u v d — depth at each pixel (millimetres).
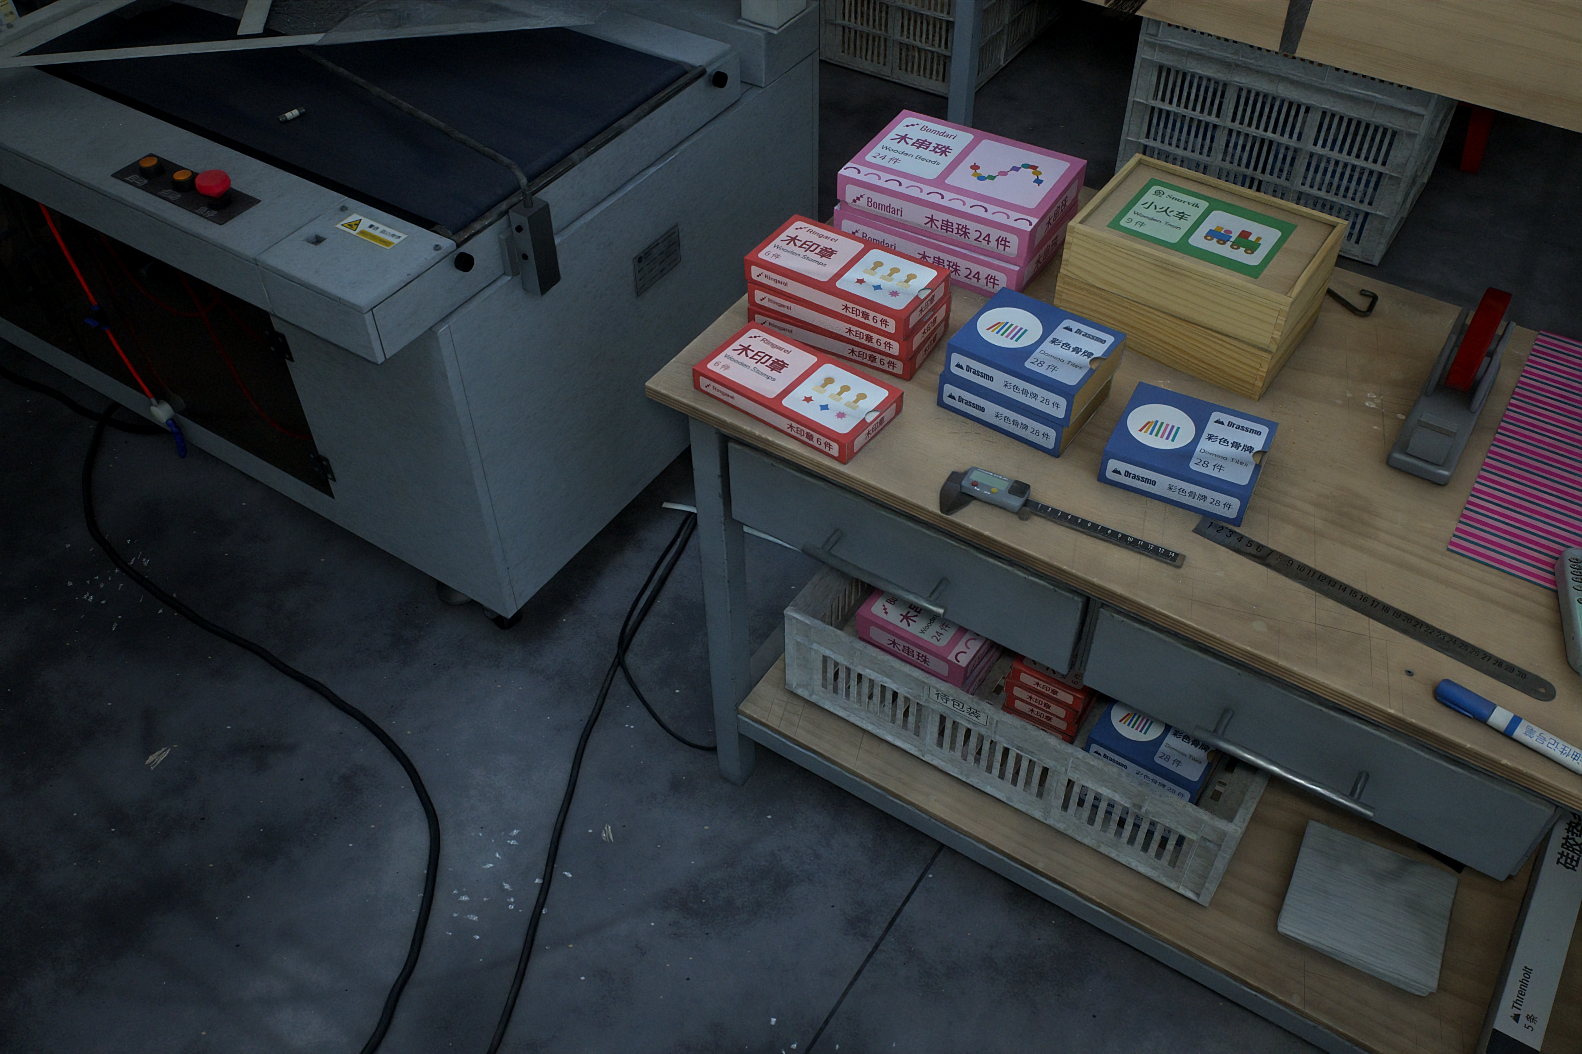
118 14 2034
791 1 1965
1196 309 1365
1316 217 1403
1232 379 1386
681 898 1826
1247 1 1371
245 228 1625
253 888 1841
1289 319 1332
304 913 1815
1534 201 2987
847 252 1431
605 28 1987
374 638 2147
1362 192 2759
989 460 1328
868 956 1764
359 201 1736
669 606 2187
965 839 1683
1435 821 1198
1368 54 1336
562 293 1801
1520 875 1622
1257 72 2700
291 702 2060
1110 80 3380
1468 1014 1503
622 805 1928
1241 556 1235
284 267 1568
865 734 1777
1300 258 1359
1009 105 3297
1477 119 2996
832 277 1400
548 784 1954
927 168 1515
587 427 1983
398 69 1899
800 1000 1724
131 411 2537
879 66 3375
